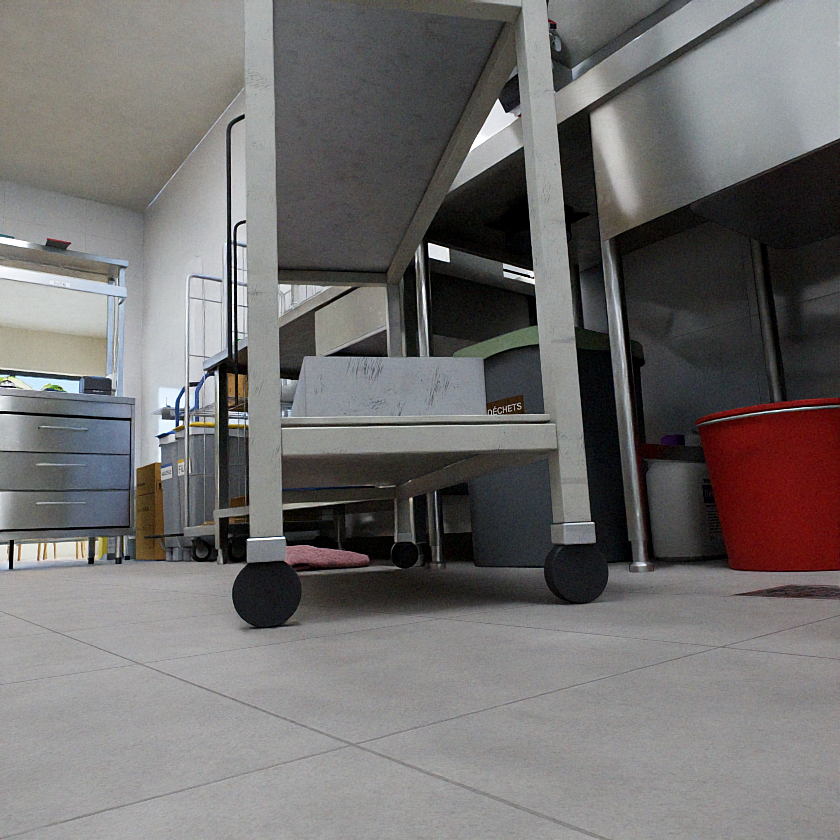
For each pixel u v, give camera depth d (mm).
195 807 238
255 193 778
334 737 312
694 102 1154
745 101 1084
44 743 326
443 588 1095
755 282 1718
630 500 1249
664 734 293
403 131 1216
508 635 584
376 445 763
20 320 8952
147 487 4160
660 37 1191
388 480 1634
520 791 238
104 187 5752
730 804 218
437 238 1892
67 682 473
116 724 354
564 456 807
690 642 508
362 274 1852
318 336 2224
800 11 1026
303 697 394
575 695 367
